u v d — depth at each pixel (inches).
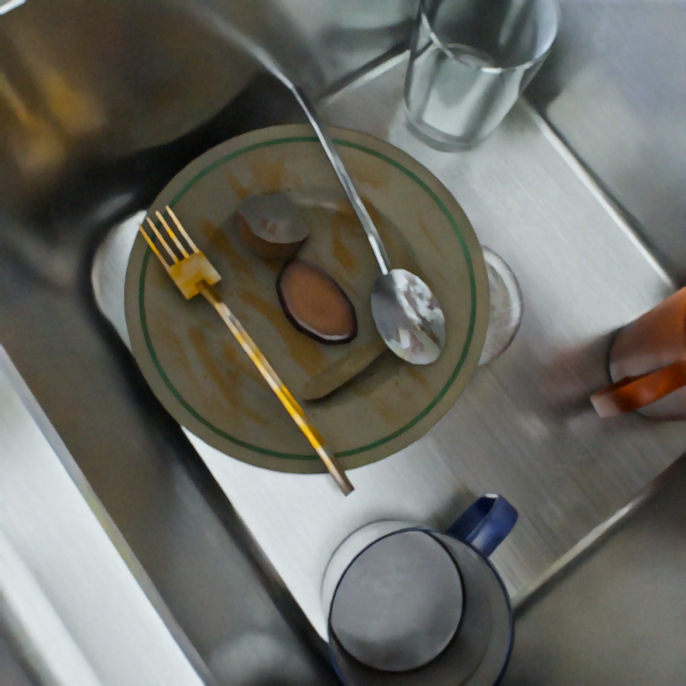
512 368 15.77
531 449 15.36
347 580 14.20
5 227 11.69
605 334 16.18
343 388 14.70
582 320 16.21
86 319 14.21
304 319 14.62
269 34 13.63
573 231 16.74
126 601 7.66
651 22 13.10
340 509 14.68
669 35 12.93
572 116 16.43
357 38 15.73
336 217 15.64
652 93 14.07
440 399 14.29
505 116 17.32
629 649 10.62
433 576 14.38
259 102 15.40
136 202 15.66
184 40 12.27
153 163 14.81
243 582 11.95
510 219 16.66
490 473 15.15
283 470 13.61
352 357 14.88
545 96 16.82
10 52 10.09
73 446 8.40
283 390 13.61
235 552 12.90
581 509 15.15
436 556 14.48
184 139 14.79
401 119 17.04
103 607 7.63
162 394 13.78
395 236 15.53
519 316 16.02
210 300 14.00
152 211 14.67
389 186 15.52
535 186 16.93
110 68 11.70
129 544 7.98
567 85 15.99
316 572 14.34
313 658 13.19
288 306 14.66
